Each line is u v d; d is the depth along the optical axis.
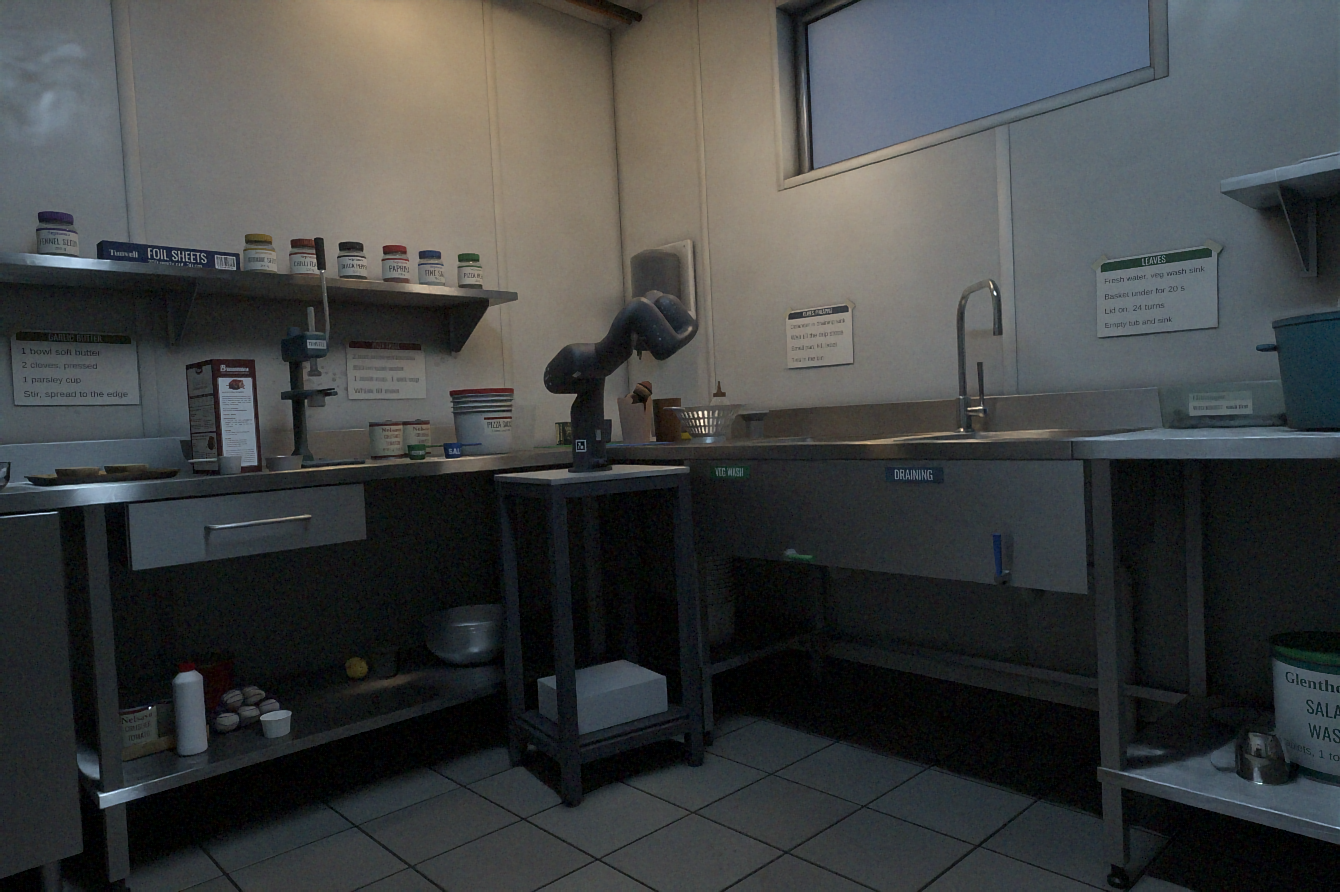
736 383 3.260
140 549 1.891
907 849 1.918
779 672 3.191
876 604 2.865
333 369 2.841
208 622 2.579
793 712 2.828
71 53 2.361
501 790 2.334
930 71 2.734
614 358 2.253
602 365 2.294
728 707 2.907
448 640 2.631
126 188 2.442
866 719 2.731
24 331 2.279
